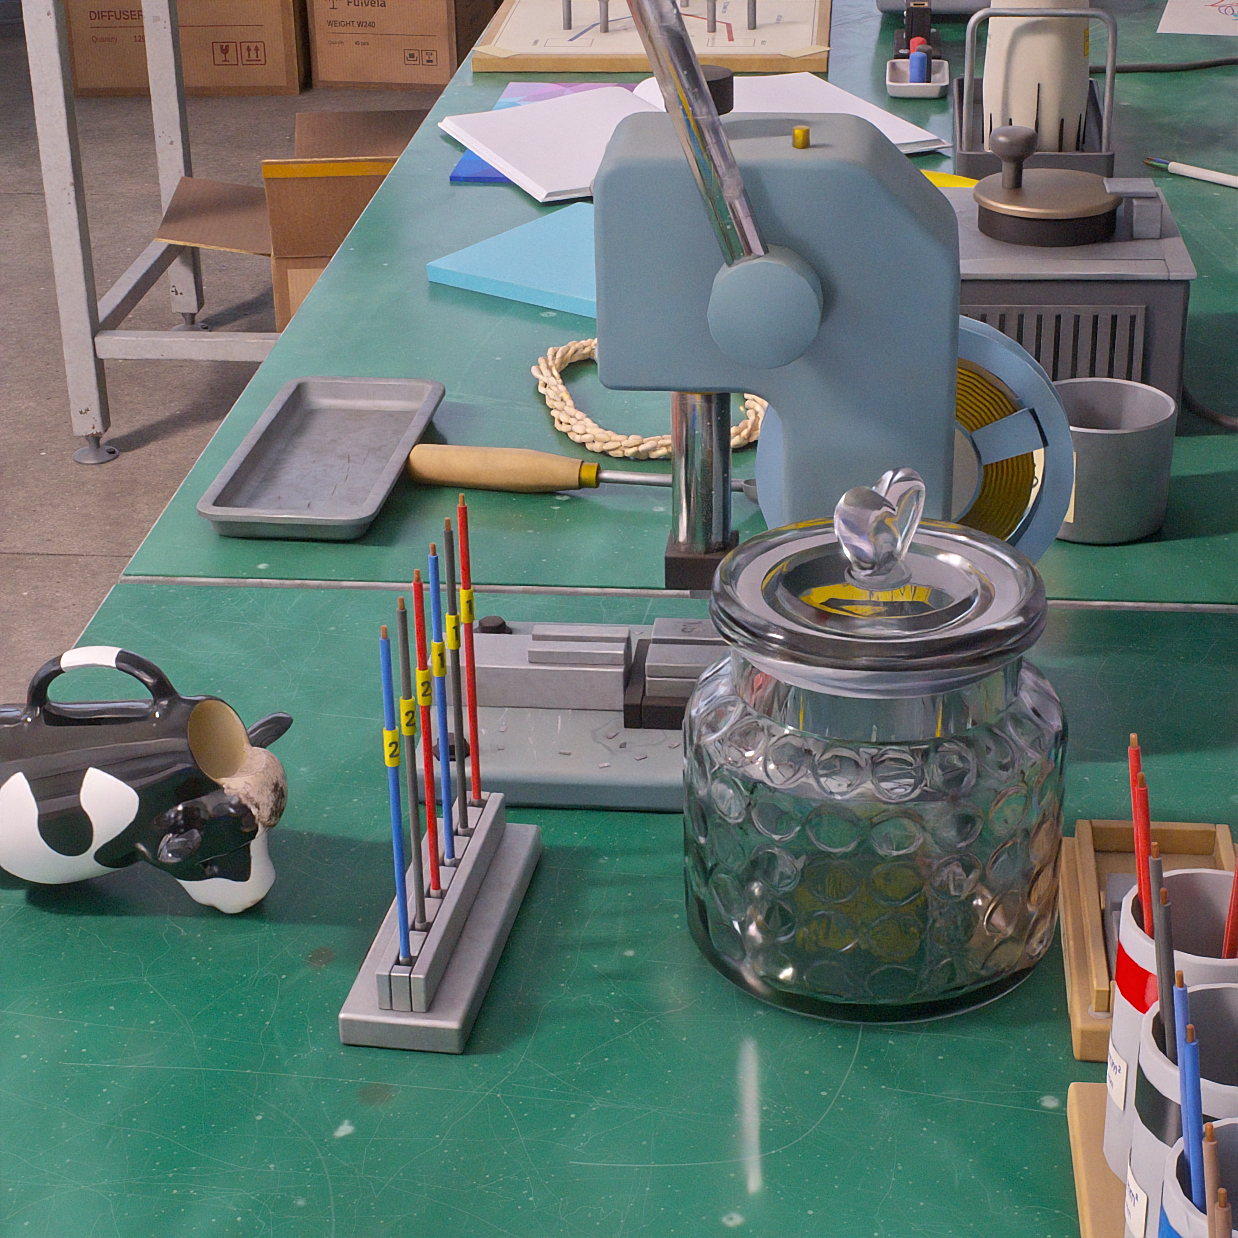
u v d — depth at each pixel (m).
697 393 0.914
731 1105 0.775
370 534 1.168
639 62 1.937
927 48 1.866
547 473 1.197
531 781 0.933
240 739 0.869
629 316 0.887
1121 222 1.285
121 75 5.053
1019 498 1.004
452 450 1.209
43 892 0.894
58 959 0.855
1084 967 0.813
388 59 5.053
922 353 0.881
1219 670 1.028
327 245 3.251
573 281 1.458
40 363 3.686
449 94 1.893
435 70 5.042
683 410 0.924
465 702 0.980
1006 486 1.002
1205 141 1.736
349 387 1.304
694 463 0.931
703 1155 0.753
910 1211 0.729
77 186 3.191
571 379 1.345
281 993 0.834
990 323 1.229
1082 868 0.849
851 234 0.866
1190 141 1.737
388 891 0.890
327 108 4.965
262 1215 0.733
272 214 3.213
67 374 3.290
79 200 3.200
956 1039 0.804
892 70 1.906
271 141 4.754
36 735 0.859
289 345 1.401
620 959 0.848
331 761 0.975
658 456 1.238
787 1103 0.775
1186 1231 0.586
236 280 4.013
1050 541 1.008
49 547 3.095
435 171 1.707
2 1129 0.772
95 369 3.284
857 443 0.898
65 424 3.465
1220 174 1.640
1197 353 1.361
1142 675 1.026
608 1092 0.782
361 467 1.233
